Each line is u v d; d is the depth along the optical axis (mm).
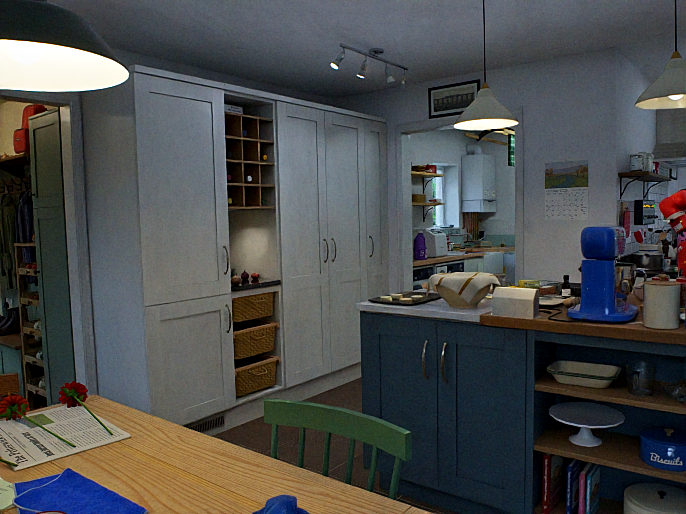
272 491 1161
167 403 3114
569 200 3848
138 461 1318
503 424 2229
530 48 3622
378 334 2568
